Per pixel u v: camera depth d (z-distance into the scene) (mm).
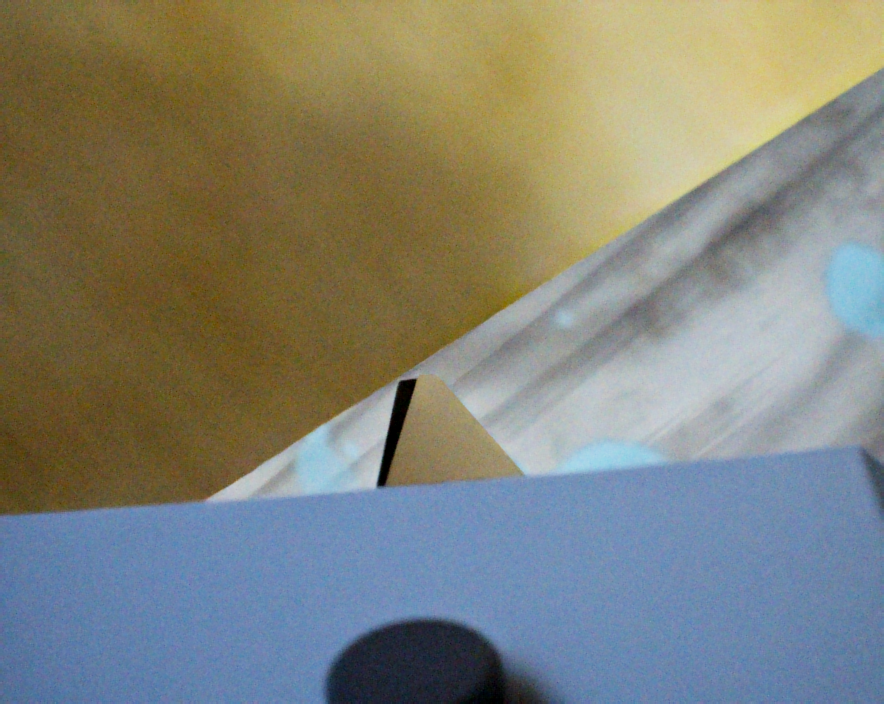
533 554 53
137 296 93
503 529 55
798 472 55
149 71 88
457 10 81
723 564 50
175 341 93
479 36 81
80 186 92
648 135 80
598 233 82
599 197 82
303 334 90
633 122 80
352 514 57
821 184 189
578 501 56
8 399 99
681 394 205
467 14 81
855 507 52
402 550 54
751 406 202
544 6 79
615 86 79
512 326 210
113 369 95
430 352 88
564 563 52
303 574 54
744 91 77
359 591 52
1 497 102
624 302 203
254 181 88
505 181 83
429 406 120
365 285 88
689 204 196
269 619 51
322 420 92
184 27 86
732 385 202
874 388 196
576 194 82
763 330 198
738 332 199
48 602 54
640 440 209
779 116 77
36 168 93
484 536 54
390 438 118
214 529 58
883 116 184
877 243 189
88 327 95
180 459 96
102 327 95
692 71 78
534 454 215
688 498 55
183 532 58
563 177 82
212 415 94
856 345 194
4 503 102
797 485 54
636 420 208
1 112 92
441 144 83
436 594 51
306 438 226
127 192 91
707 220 196
